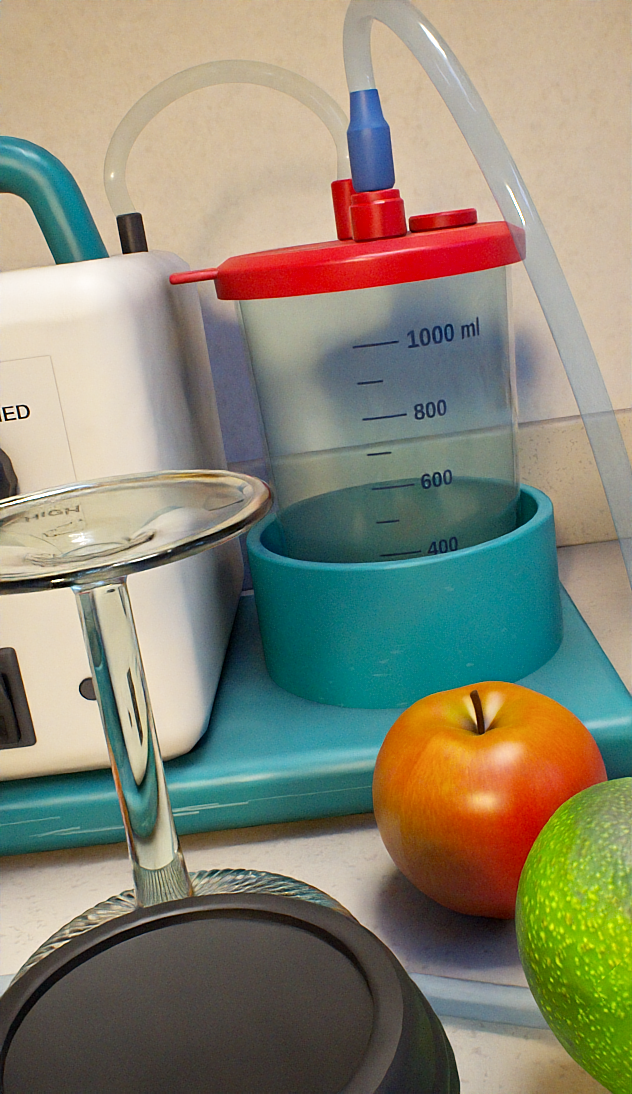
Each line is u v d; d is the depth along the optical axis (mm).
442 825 282
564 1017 214
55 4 563
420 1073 131
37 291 320
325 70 577
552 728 295
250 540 426
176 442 376
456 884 287
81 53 570
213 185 591
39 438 328
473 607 381
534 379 627
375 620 380
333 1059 131
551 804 281
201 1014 141
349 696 393
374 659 385
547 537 405
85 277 322
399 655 383
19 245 597
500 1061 263
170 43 570
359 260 346
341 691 394
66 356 322
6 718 350
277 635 410
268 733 383
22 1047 138
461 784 282
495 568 382
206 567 406
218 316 611
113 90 576
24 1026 142
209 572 411
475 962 298
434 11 570
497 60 578
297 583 390
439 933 312
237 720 397
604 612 527
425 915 321
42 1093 130
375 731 374
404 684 386
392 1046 130
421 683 385
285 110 582
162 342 373
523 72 580
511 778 280
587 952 207
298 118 583
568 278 612
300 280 353
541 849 225
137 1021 141
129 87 576
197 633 368
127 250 445
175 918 161
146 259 405
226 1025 139
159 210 594
